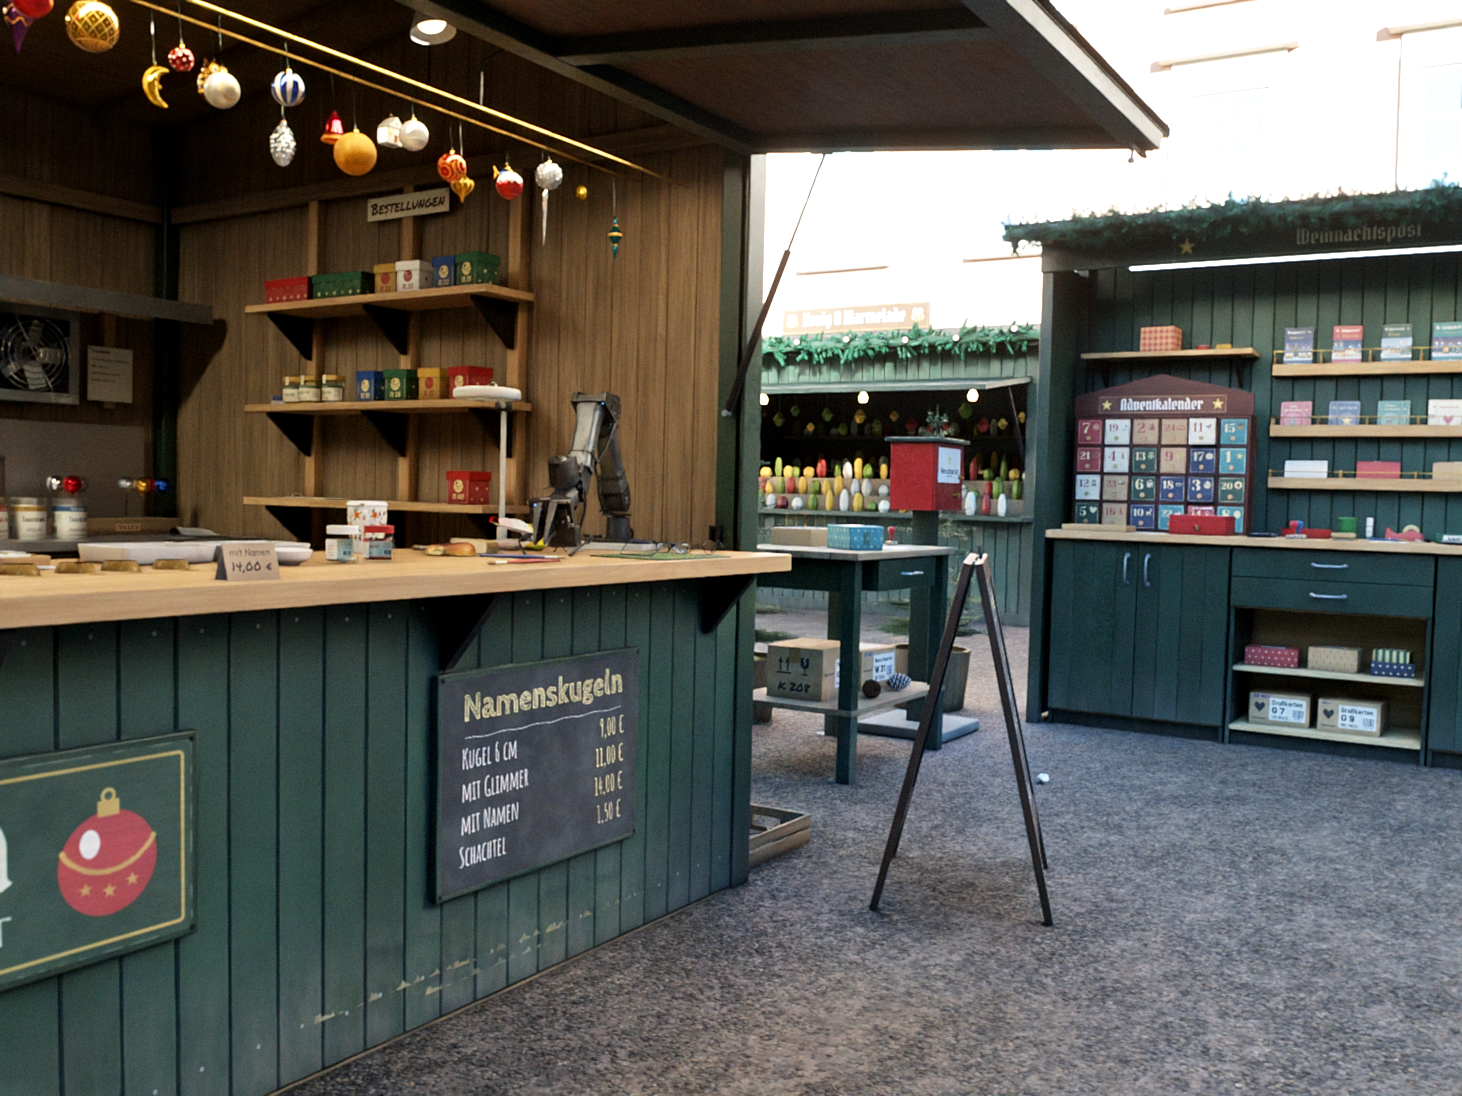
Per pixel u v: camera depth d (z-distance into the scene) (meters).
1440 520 5.582
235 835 2.069
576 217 3.669
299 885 2.184
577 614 2.788
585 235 3.653
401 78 2.541
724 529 3.359
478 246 3.874
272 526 4.428
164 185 4.619
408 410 3.847
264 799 2.115
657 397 3.533
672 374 3.504
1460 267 5.509
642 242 3.546
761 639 5.738
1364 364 5.663
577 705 2.771
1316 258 5.821
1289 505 5.917
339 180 4.146
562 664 2.721
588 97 3.634
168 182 4.623
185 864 1.968
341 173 4.194
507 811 2.595
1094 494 6.205
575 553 3.026
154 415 4.686
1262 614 5.935
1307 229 5.083
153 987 1.953
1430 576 5.151
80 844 1.820
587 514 3.676
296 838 2.174
